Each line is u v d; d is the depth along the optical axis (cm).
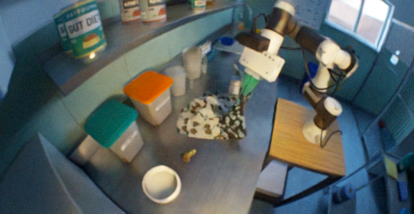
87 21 17.1
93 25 18.5
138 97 47.3
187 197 40.2
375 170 100.0
